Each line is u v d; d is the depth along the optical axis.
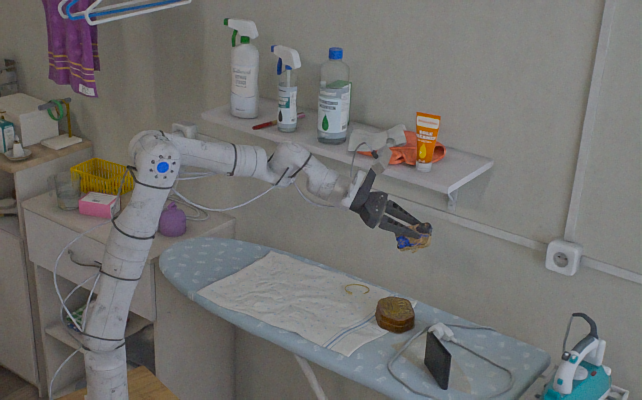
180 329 2.831
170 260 2.528
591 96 2.019
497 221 2.292
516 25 2.088
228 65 2.700
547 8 2.029
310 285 2.418
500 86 2.164
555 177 2.151
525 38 2.085
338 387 2.856
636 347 2.164
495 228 2.290
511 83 2.143
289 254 2.583
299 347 2.154
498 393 1.994
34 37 3.254
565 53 2.037
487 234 2.323
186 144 1.886
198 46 2.753
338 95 2.231
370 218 1.937
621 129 2.013
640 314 2.129
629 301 2.136
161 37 2.842
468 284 2.412
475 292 2.406
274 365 3.015
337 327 2.231
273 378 3.040
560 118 2.095
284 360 2.975
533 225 2.231
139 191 1.808
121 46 2.974
